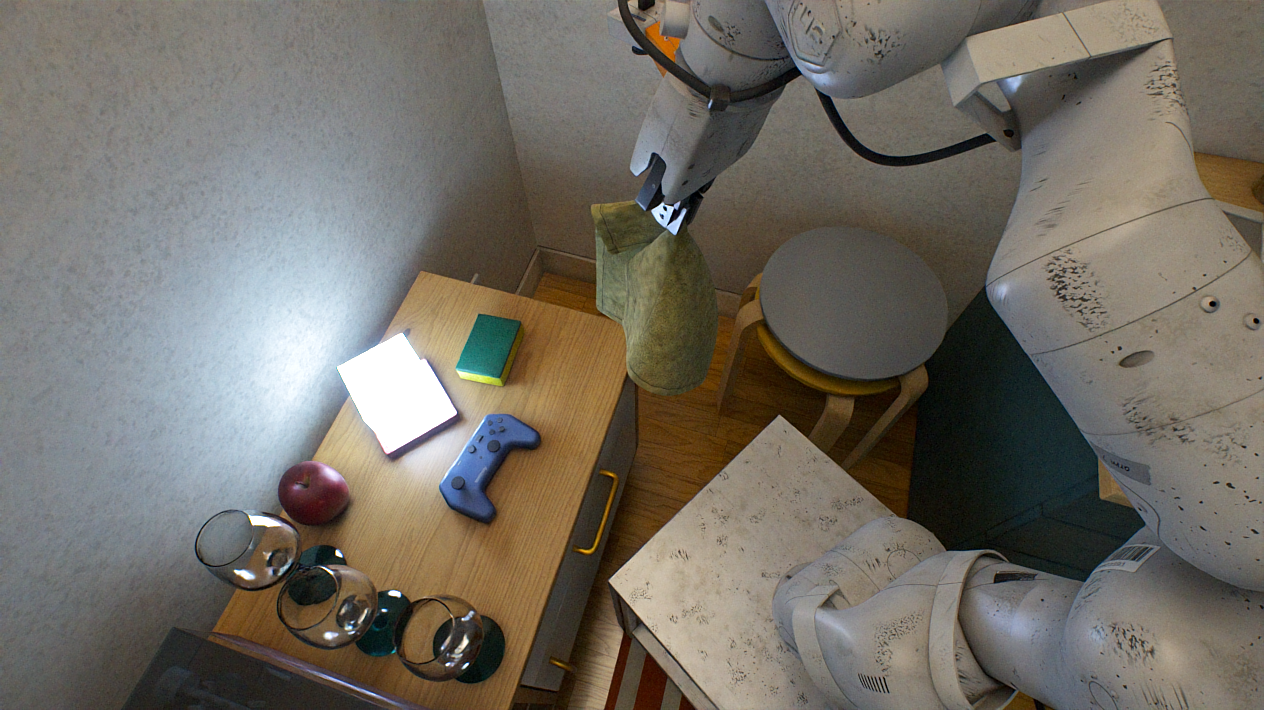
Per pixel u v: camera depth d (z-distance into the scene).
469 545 0.832
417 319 1.005
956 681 0.434
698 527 0.911
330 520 0.838
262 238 0.778
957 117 1.042
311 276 0.881
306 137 0.806
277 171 0.774
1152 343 0.243
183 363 0.714
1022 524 0.920
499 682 0.754
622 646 1.331
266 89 0.728
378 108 0.928
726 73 0.378
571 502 0.856
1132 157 0.259
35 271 0.546
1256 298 0.236
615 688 1.293
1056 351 0.271
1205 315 0.236
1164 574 0.317
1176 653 0.294
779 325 1.112
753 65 0.369
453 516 0.851
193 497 0.780
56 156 0.539
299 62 0.764
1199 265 0.238
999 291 0.283
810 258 1.182
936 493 1.270
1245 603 0.299
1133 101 0.277
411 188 1.064
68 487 0.624
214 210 0.702
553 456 0.888
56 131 0.534
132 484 0.692
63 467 0.614
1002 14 0.291
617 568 1.410
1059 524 0.880
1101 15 0.281
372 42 0.880
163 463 0.724
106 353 0.625
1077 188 0.274
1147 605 0.310
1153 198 0.243
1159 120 0.261
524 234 1.616
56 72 0.524
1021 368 1.047
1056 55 0.280
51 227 0.549
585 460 0.884
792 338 1.099
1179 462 0.249
